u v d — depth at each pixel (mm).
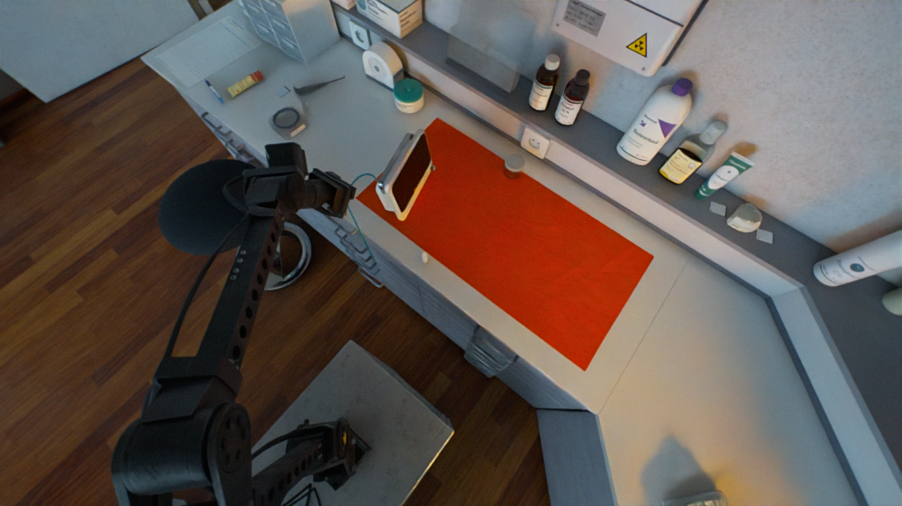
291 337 1664
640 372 868
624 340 897
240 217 1255
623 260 980
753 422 830
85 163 2013
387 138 1127
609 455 799
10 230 1847
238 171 1323
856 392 751
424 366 1625
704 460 798
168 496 343
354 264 1809
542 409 1432
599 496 905
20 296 1715
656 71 832
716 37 713
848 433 778
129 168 2005
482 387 1595
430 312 1406
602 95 964
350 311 1716
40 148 2046
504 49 1056
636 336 902
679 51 772
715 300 942
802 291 842
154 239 1842
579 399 842
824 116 696
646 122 846
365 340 1665
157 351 1629
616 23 723
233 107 1164
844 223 813
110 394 1557
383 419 834
